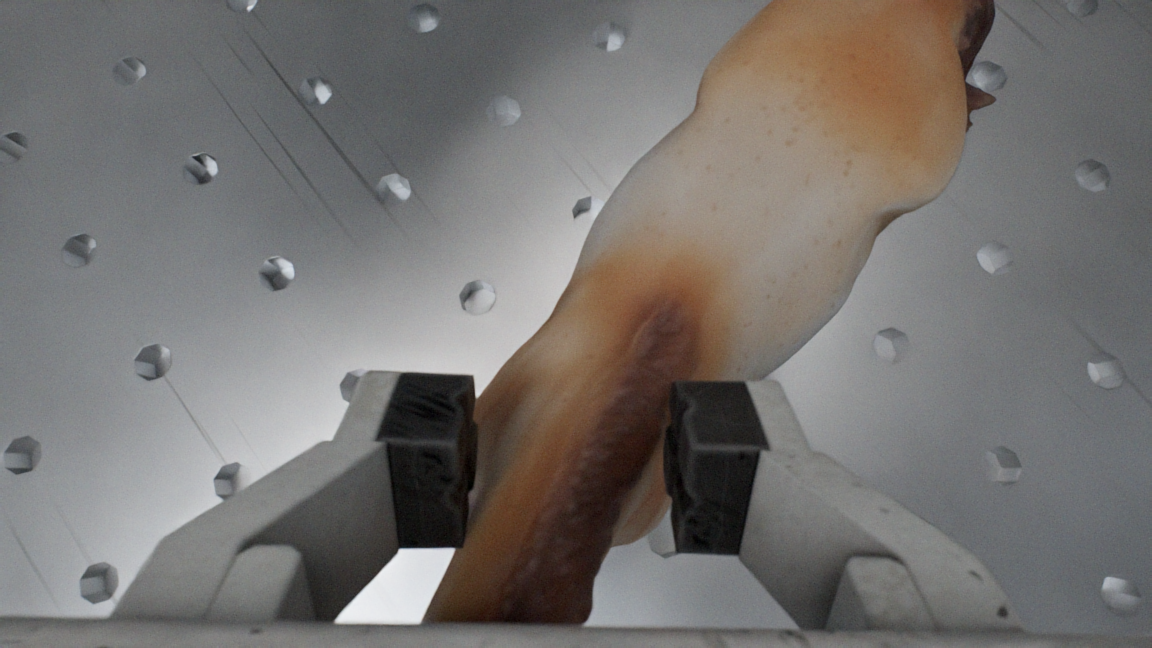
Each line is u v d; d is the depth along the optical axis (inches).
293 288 9.64
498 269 9.68
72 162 10.09
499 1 10.65
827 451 9.08
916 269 9.63
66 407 9.29
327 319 9.53
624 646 1.97
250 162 10.07
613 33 10.78
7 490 9.05
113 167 10.07
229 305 9.59
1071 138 10.06
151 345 9.50
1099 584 8.69
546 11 10.60
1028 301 9.52
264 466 9.09
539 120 10.19
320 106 10.27
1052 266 9.63
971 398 9.23
